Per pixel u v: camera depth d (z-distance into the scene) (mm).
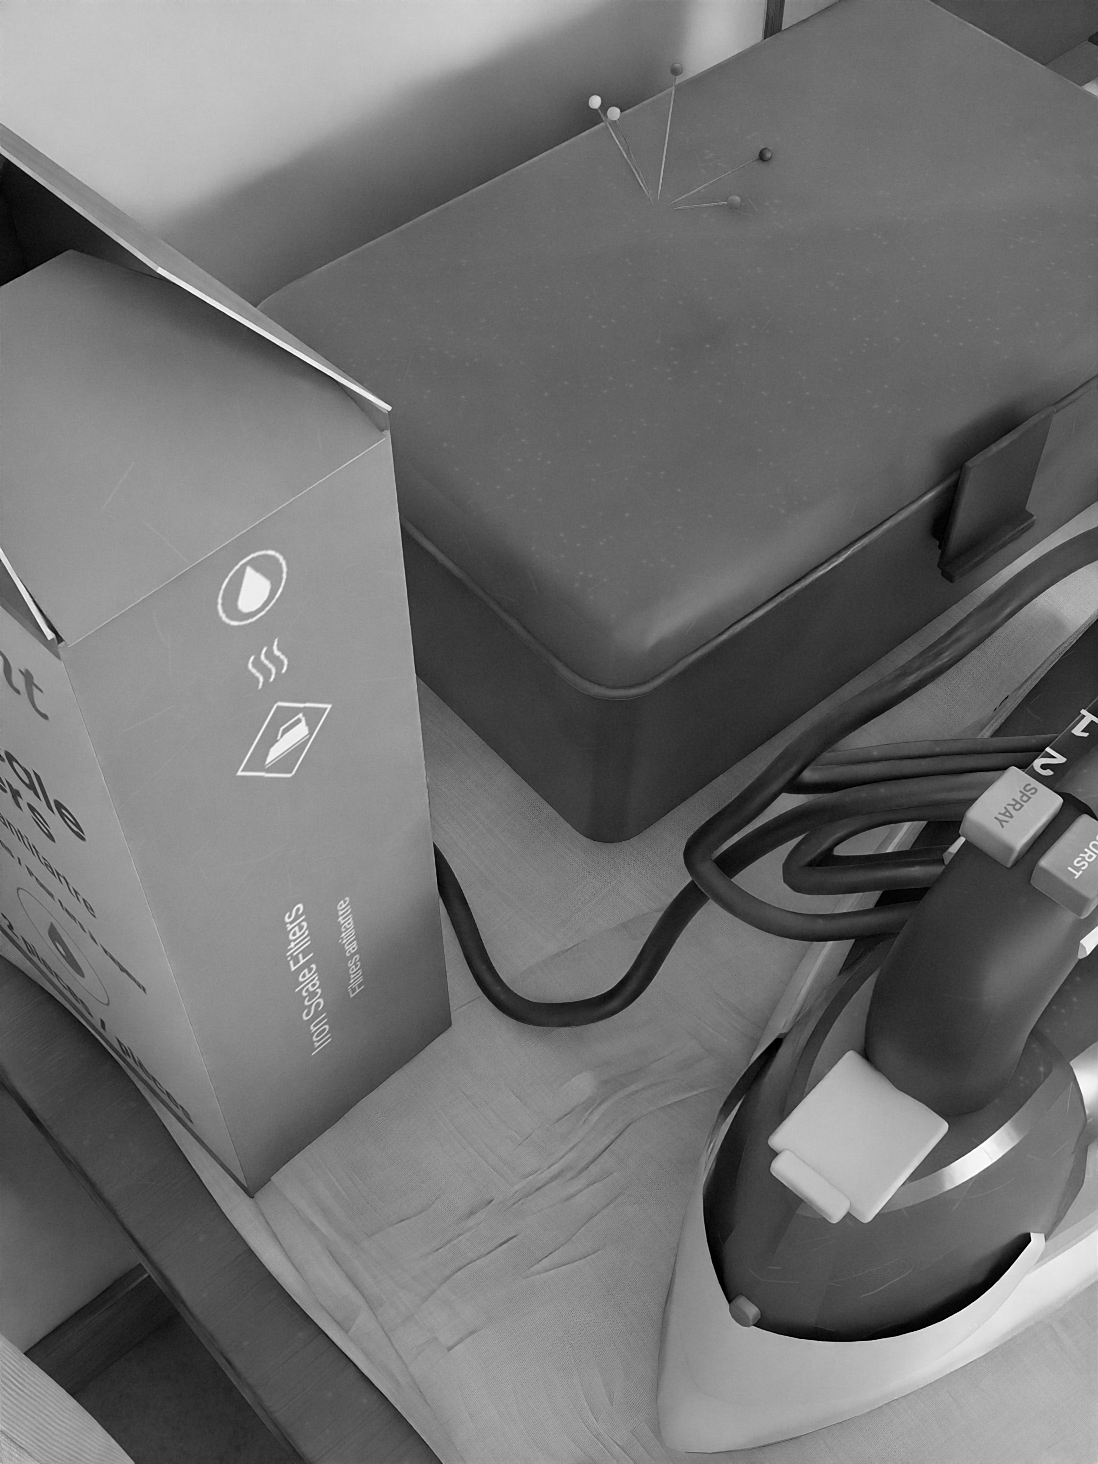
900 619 569
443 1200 471
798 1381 406
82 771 328
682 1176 476
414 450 495
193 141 580
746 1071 445
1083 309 530
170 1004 397
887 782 416
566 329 524
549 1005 497
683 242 548
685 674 483
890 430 499
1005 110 589
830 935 422
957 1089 373
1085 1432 436
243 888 377
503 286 535
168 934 367
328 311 528
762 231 551
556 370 513
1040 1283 430
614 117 492
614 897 531
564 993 510
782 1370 404
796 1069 395
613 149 576
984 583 606
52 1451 764
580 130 709
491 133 674
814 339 521
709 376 512
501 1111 487
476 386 509
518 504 481
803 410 503
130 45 541
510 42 652
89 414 299
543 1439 434
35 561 292
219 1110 431
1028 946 352
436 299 531
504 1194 472
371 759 385
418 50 623
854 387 509
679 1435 422
